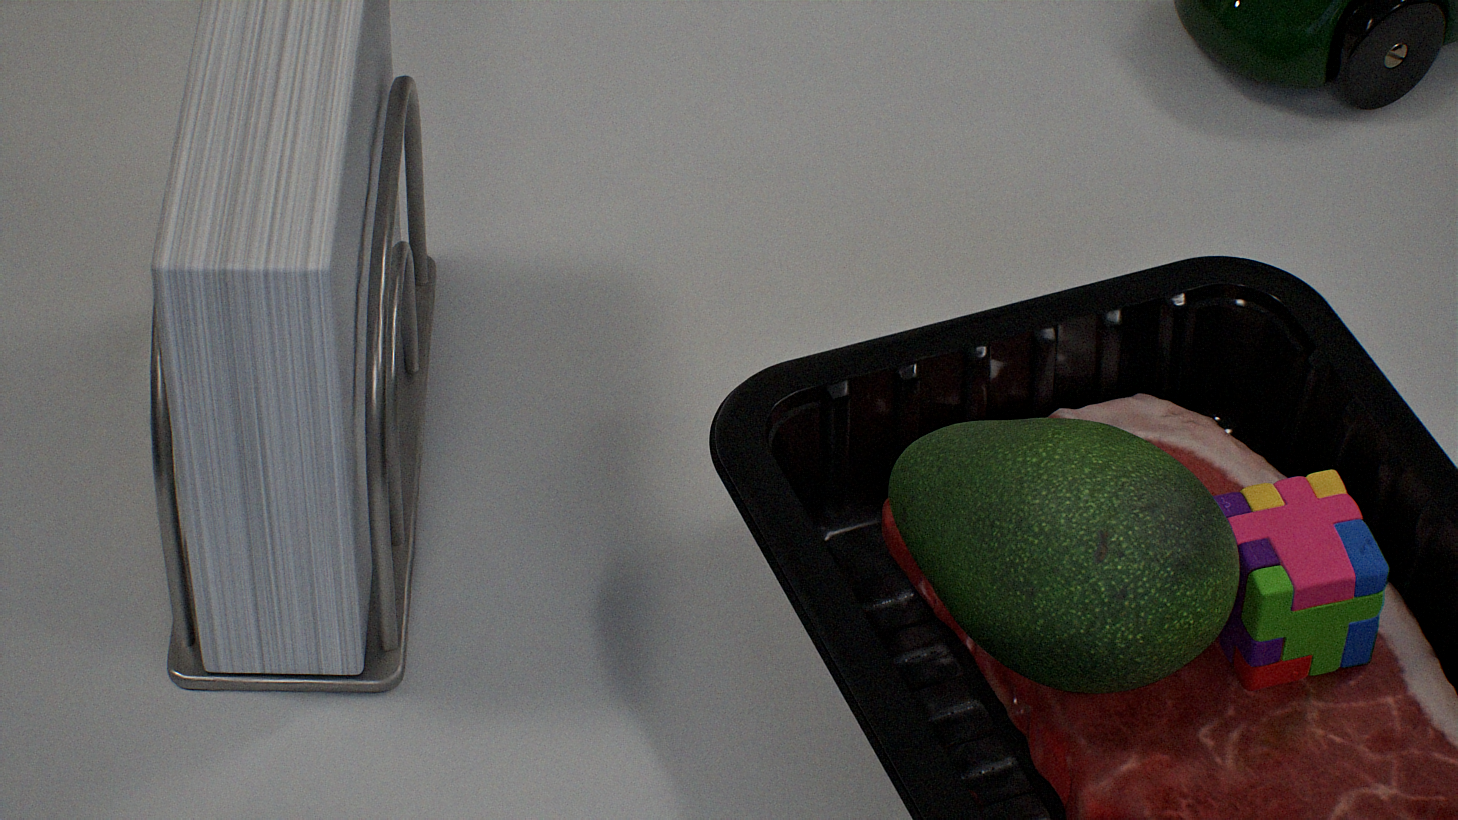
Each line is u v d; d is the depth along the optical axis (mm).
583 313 796
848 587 671
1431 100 873
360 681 698
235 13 674
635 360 783
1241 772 657
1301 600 657
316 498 658
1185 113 864
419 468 749
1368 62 850
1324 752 661
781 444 718
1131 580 630
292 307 620
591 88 864
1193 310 749
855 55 878
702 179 836
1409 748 663
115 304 793
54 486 745
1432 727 667
